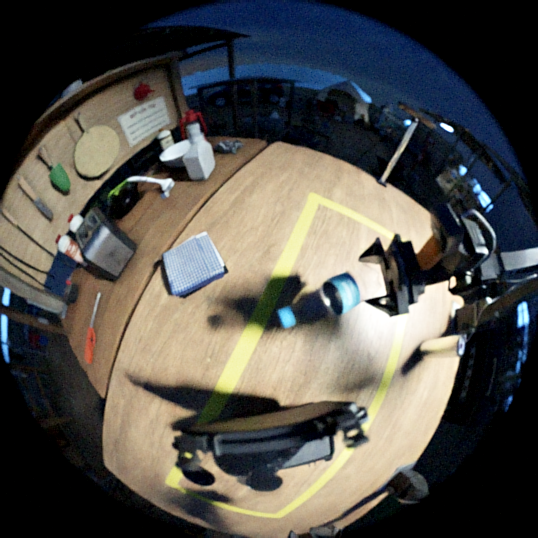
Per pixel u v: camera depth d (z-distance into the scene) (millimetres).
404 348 288
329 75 27302
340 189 495
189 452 57
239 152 658
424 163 3124
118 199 438
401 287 153
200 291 345
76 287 344
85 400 560
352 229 423
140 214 498
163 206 508
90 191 354
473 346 357
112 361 289
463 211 1481
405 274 156
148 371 261
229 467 94
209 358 289
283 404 253
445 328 294
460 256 89
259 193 467
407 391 235
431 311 322
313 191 480
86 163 242
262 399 258
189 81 29970
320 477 143
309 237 405
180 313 323
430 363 256
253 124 738
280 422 113
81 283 372
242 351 298
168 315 319
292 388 268
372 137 3263
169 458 152
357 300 190
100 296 361
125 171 896
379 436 187
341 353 295
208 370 278
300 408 177
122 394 218
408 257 161
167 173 608
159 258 433
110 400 197
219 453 68
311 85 36364
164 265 368
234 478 147
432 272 142
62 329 682
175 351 289
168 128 568
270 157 567
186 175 586
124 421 178
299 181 499
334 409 107
